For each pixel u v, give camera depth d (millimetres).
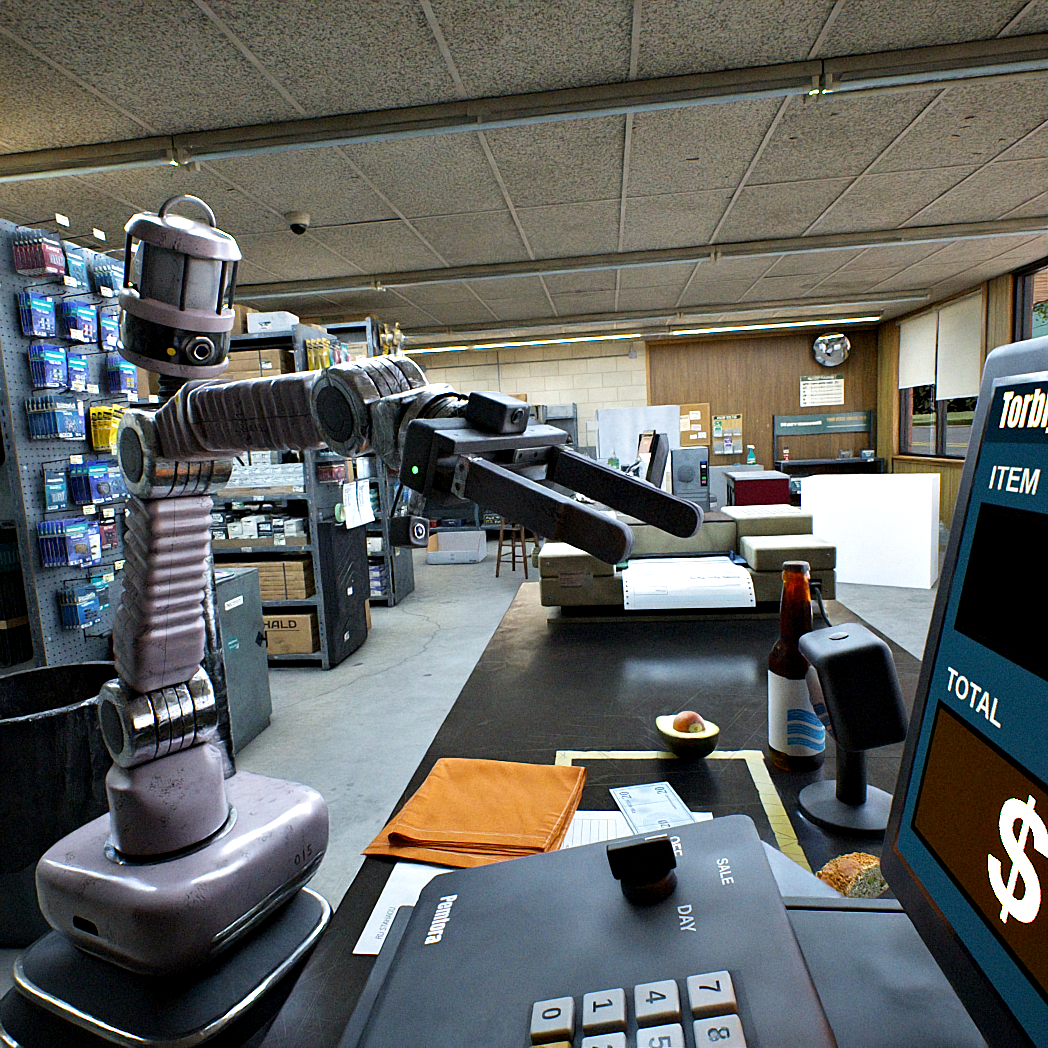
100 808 2094
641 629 1378
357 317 6117
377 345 5915
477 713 998
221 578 3231
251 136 2712
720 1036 246
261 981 955
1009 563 281
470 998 305
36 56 2179
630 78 2503
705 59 2408
